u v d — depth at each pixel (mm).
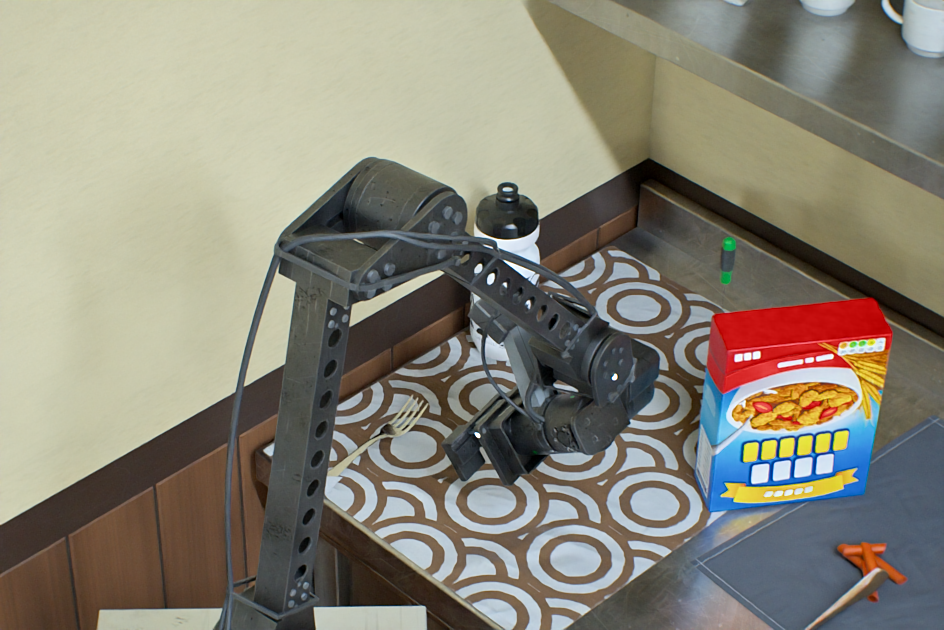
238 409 1763
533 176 2522
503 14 2349
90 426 2197
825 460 2286
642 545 2268
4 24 1887
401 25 2243
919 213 2391
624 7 2222
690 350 2513
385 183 1737
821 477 2300
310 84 2189
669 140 2628
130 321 2167
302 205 2265
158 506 2331
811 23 2199
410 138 2337
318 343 1718
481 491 2330
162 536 2358
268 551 1824
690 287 2604
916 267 2429
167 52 2034
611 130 2587
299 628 1867
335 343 1750
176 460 2314
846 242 2490
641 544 2269
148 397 2237
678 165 2635
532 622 2184
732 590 2219
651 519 2298
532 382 2152
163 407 2260
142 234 2122
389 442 2389
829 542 2273
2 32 1889
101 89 1999
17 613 2251
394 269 1704
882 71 2131
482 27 2335
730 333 2190
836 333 2192
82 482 2227
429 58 2298
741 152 2548
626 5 2224
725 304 2580
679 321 2553
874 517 2302
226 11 2063
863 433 2271
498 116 2425
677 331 2539
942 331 2443
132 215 2101
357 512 2305
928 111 2077
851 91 2103
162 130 2076
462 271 1839
